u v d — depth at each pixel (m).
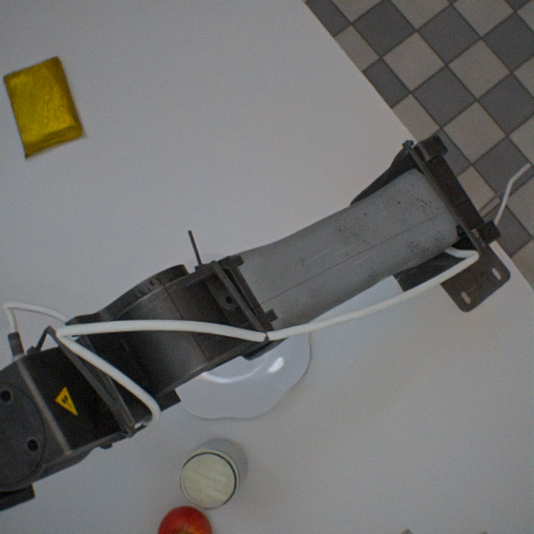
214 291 0.497
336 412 1.031
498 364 1.030
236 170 1.072
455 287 1.033
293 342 1.028
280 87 1.082
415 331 1.039
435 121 1.809
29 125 1.071
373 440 1.025
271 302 0.501
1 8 1.112
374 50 1.834
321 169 1.067
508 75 1.815
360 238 0.552
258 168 1.071
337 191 1.063
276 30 1.092
